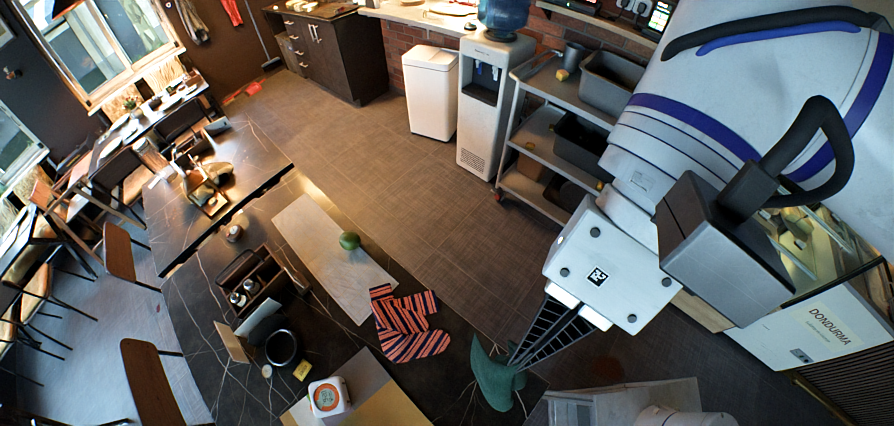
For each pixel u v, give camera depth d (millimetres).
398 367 636
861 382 537
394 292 754
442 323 706
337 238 850
